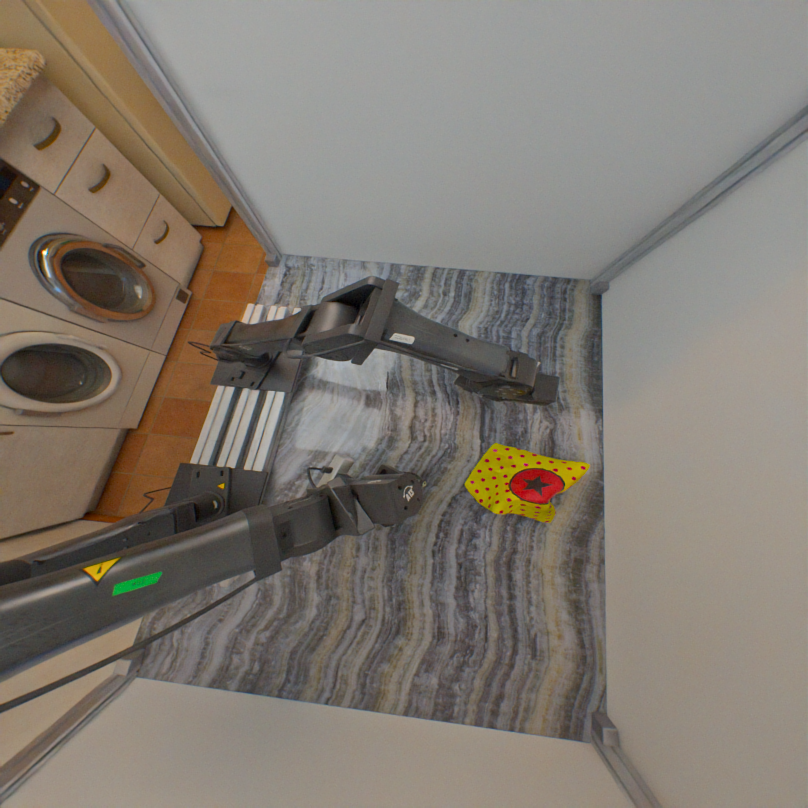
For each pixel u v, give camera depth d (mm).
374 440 565
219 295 1654
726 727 304
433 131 378
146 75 333
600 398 583
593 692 454
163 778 340
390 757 388
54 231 996
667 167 392
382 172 445
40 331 1004
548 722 444
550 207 476
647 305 512
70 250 1021
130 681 453
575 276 653
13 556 918
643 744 384
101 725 390
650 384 476
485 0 262
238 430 540
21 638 129
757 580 300
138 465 1398
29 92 884
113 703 420
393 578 500
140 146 1265
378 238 596
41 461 1064
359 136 395
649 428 463
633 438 490
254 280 1680
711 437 369
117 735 380
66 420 1122
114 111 1127
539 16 268
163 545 180
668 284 476
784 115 322
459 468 549
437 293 654
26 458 1019
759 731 279
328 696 456
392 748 400
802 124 313
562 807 353
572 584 494
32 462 1037
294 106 366
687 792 327
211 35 306
